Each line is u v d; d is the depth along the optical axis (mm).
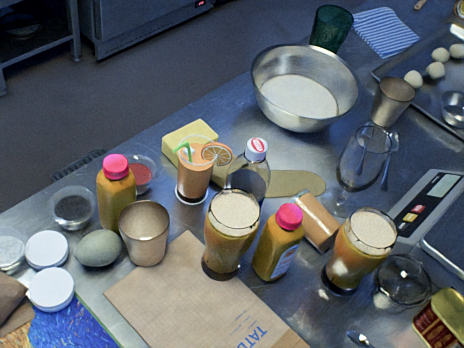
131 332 803
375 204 1034
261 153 780
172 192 984
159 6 2518
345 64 1141
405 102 1111
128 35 2534
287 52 1168
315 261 931
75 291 833
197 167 898
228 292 864
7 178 2037
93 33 2398
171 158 1022
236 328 826
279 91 1152
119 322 811
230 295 861
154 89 2474
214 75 2599
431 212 945
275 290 883
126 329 805
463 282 846
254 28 2900
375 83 1280
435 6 1555
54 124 2248
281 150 1092
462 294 859
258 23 2936
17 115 2252
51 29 2393
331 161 1092
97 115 2316
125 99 2405
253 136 1107
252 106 1166
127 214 853
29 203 925
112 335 793
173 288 855
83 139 2217
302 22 3003
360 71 1302
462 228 883
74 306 814
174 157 1011
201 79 2566
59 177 2075
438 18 1514
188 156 889
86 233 903
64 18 2524
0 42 2288
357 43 1378
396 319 880
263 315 846
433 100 1267
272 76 1180
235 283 876
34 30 2355
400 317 883
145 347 792
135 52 2628
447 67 1362
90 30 2402
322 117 1117
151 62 2596
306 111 1121
